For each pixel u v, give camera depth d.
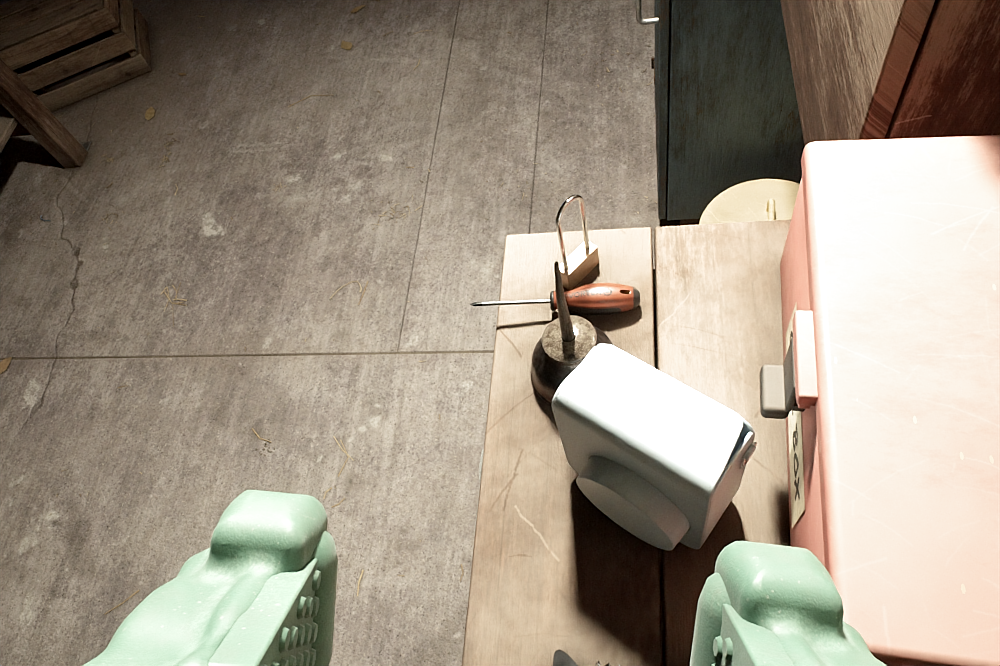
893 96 0.539
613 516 0.498
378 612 1.413
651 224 1.733
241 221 2.066
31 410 1.884
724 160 1.471
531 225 1.816
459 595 1.394
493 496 0.557
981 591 0.336
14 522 1.718
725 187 1.539
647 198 1.775
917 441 0.375
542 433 0.574
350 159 2.093
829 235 0.449
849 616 0.343
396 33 2.348
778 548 0.107
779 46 1.227
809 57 0.747
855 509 0.366
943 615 0.334
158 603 0.093
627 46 2.067
